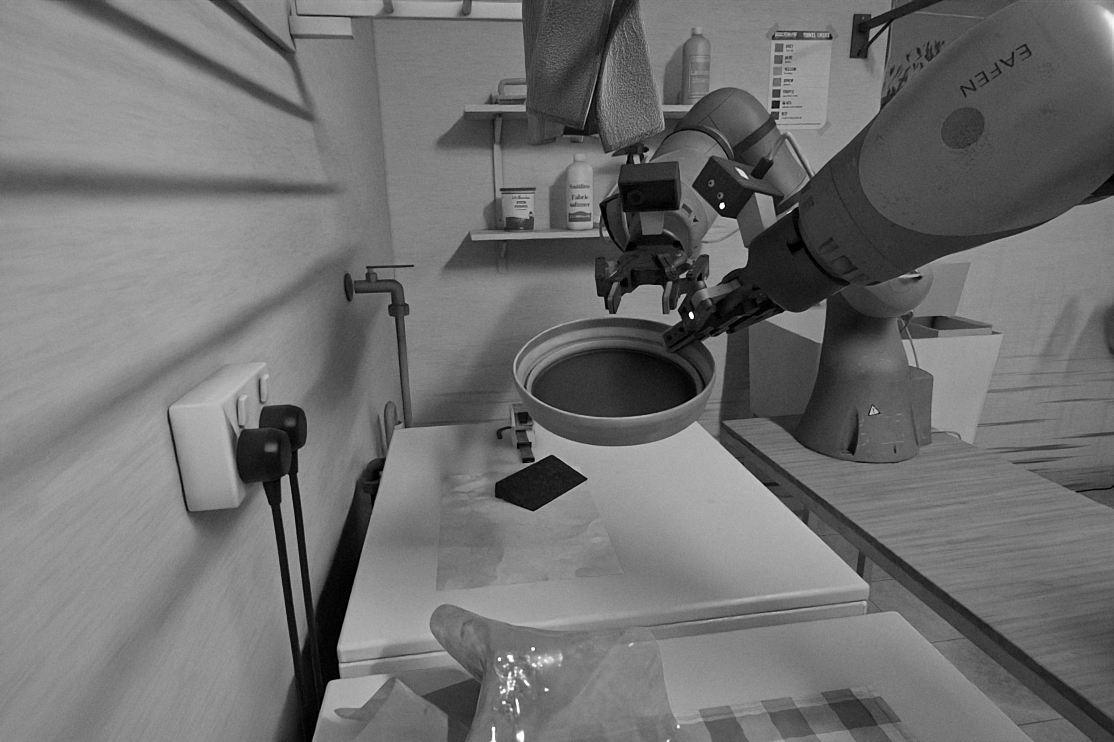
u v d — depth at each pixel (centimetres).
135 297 42.1
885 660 58.2
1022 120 35.7
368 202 156.8
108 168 39.7
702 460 101.8
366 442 132.0
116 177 40.6
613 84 55.3
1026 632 77.8
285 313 77.4
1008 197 38.2
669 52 201.3
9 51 31.4
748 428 145.3
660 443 108.9
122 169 41.4
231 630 54.8
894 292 115.6
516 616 65.2
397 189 199.8
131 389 40.9
